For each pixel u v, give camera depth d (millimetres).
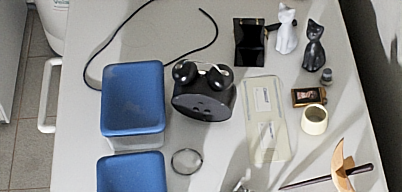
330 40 1361
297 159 1186
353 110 1244
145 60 1363
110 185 1100
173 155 1207
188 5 1456
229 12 1433
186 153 1212
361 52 1583
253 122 1243
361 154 1181
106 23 1440
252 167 1182
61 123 1276
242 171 1179
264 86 1296
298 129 1227
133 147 1228
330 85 1286
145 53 1375
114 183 1102
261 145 1209
